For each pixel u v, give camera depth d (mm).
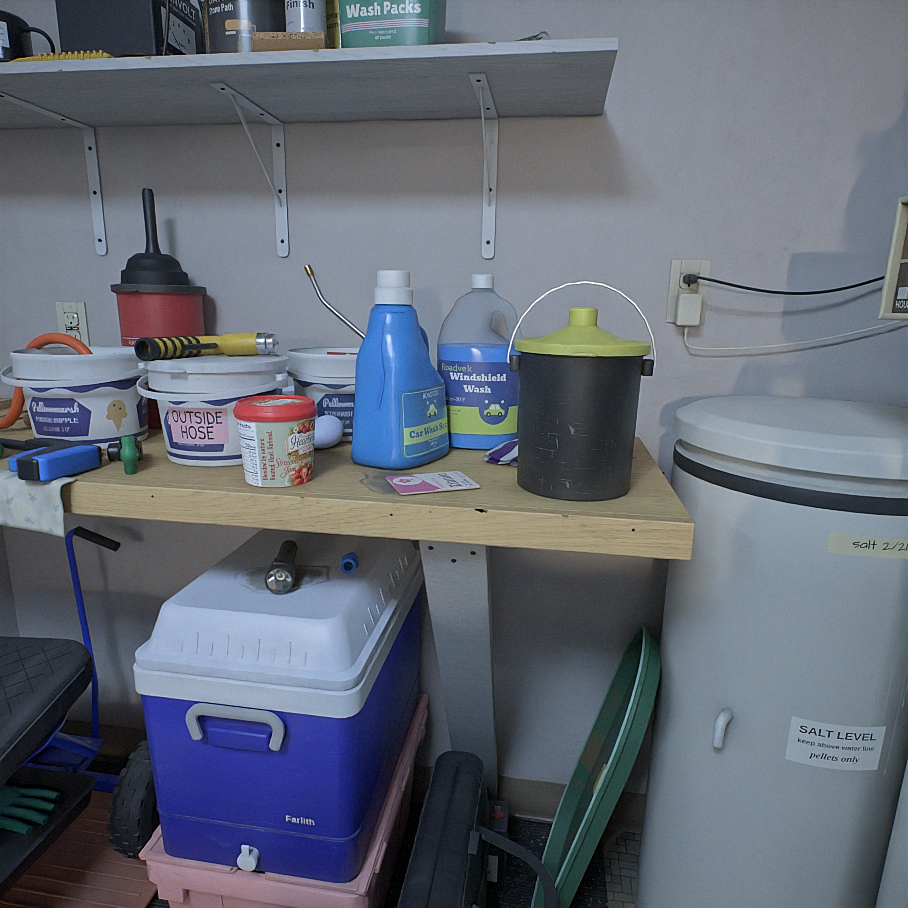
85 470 902
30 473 831
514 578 1353
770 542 835
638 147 1126
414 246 1226
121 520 1472
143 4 1020
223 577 1024
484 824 1154
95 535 1362
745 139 1097
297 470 857
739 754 924
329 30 1057
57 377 982
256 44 910
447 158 1180
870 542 781
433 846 953
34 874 1293
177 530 1455
